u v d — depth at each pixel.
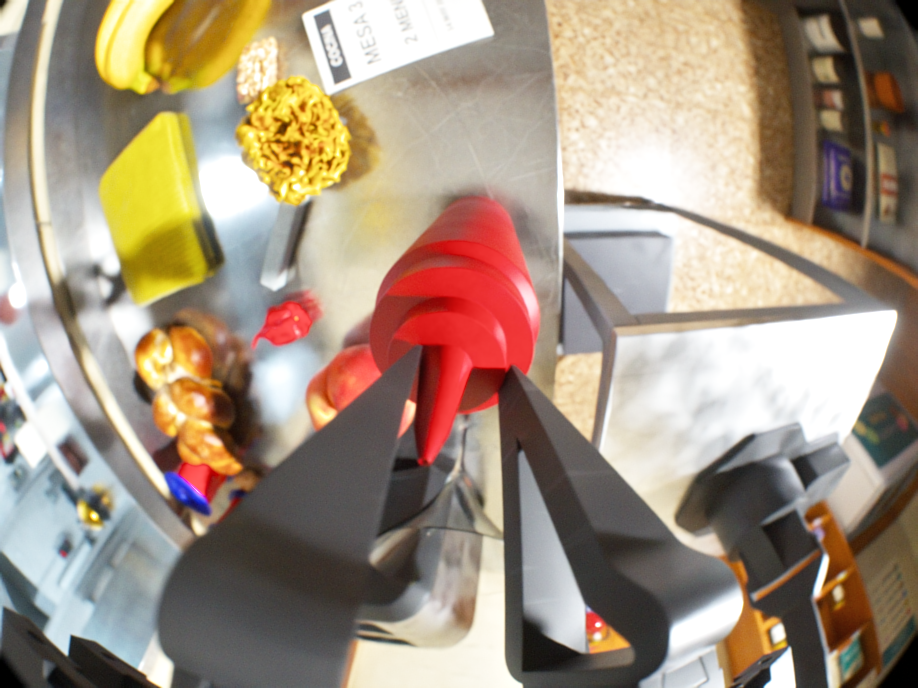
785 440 0.252
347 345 0.304
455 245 0.099
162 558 0.391
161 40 0.167
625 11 0.684
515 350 0.095
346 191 0.240
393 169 0.230
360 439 0.052
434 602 0.236
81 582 0.827
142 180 0.225
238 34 0.176
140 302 0.296
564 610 0.059
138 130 0.214
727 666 0.599
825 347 0.205
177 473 0.365
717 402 0.248
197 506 0.379
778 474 0.238
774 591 0.167
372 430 0.055
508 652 0.056
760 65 0.631
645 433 0.271
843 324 0.190
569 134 0.933
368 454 0.050
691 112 0.813
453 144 0.218
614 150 0.933
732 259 1.021
